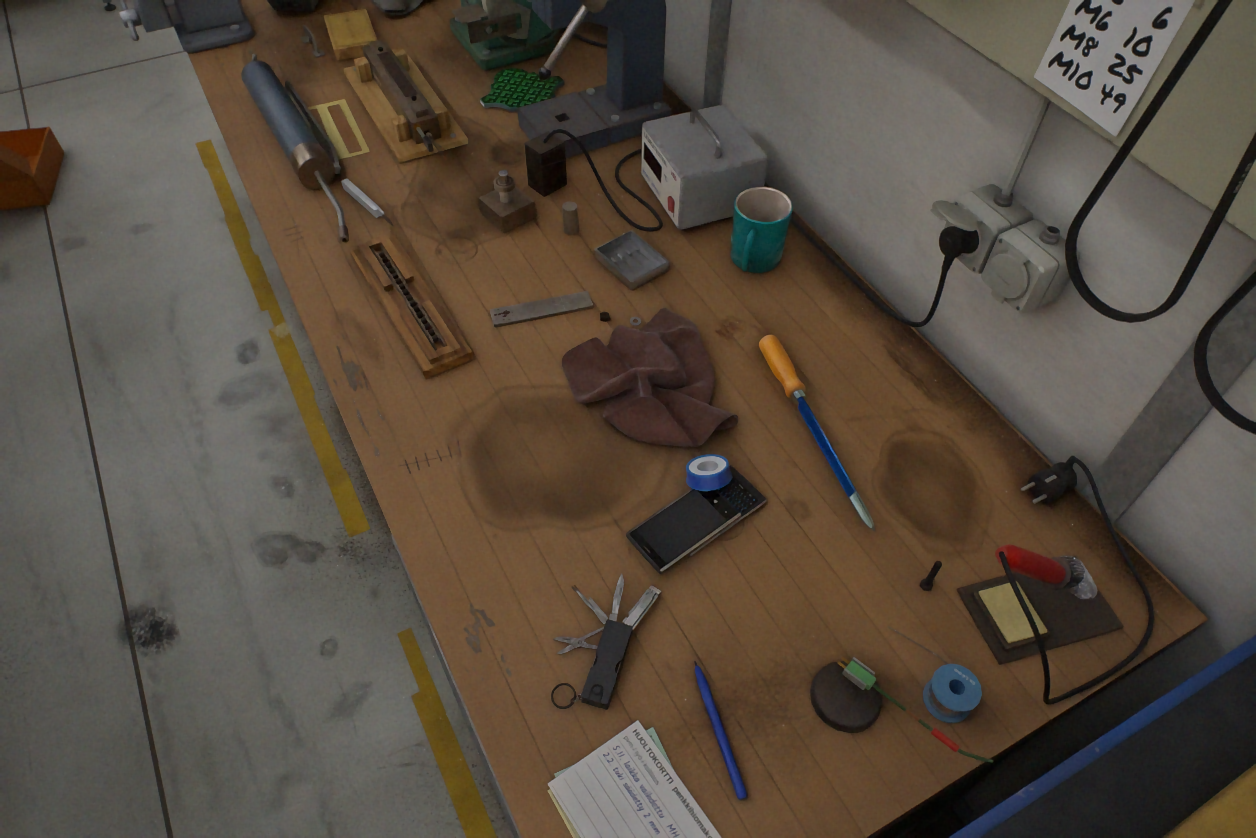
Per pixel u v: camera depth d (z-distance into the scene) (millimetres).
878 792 833
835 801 828
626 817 813
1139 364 925
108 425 2192
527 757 849
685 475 1056
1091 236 919
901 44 1059
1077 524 1021
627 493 1039
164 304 2457
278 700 1769
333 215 1346
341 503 2059
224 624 1868
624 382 1099
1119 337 935
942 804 1491
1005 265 952
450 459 1066
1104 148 868
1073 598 958
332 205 1361
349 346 1178
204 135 2954
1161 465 943
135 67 3208
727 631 932
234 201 2740
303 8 1713
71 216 2686
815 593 962
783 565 982
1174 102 740
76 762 1689
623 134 1466
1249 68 678
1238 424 746
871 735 867
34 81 3141
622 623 919
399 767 1692
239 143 1457
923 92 1056
